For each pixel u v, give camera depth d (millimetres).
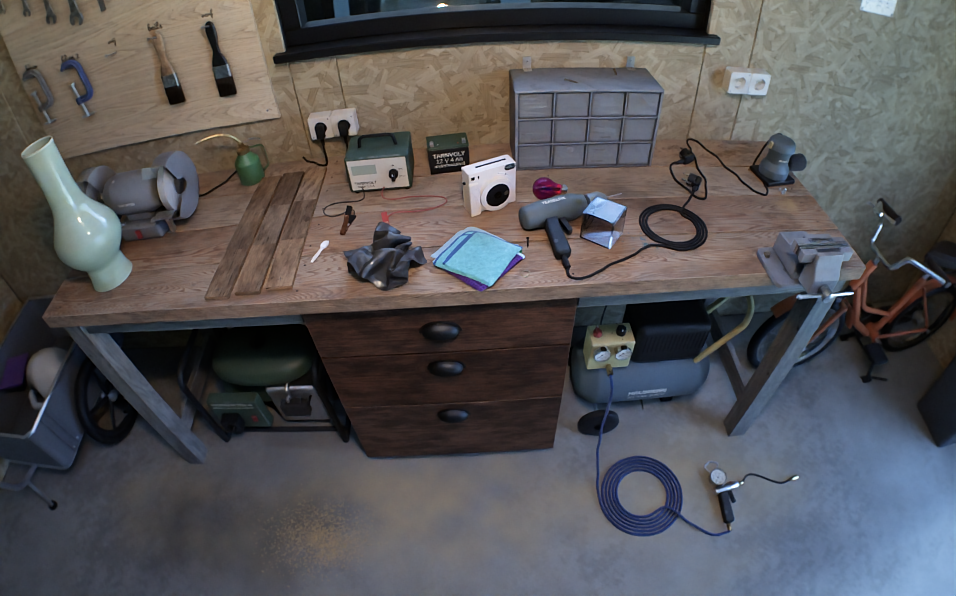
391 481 1700
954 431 1466
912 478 1496
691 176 1289
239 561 1487
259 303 1077
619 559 1465
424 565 1489
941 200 1668
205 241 1248
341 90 1356
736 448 1699
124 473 1702
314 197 1332
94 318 1090
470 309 1161
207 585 1419
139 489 1657
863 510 1453
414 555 1513
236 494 1662
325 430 1832
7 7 976
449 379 1362
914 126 1421
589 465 1707
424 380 1361
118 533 1524
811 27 1205
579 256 1133
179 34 1155
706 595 1349
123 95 1257
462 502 1638
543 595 1404
